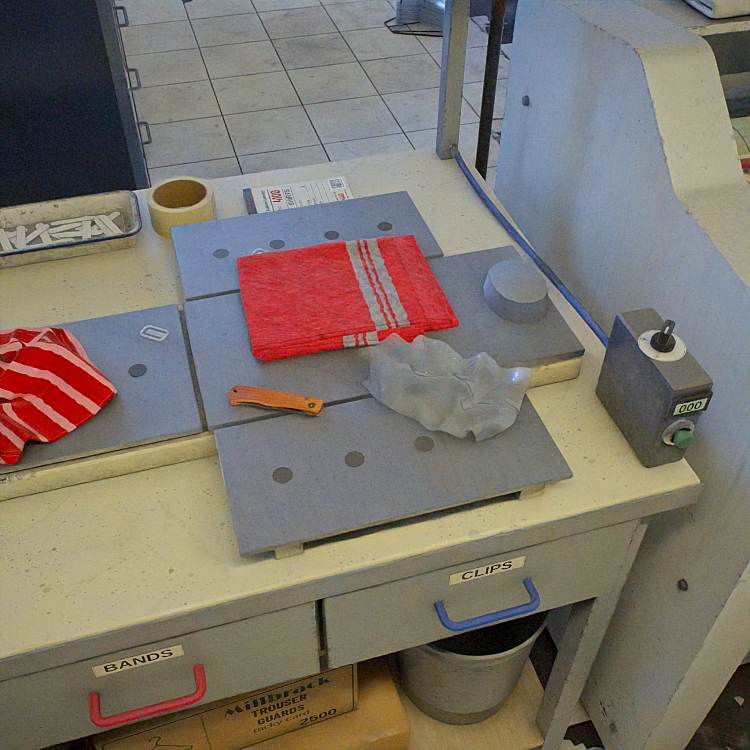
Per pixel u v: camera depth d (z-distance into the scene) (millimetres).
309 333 1027
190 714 1234
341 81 3627
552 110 1305
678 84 1057
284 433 931
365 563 872
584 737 1649
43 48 2353
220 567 867
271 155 3188
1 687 836
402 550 883
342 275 1108
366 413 953
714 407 1047
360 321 1042
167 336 1042
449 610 993
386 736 1390
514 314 1058
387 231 1204
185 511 916
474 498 871
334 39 3932
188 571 863
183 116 3397
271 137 3284
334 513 855
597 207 1229
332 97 3522
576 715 1674
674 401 875
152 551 880
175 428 935
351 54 3818
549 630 1764
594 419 1017
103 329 1051
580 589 1053
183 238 1189
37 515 911
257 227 1209
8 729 893
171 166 3126
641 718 1420
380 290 1087
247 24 4047
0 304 1161
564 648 1297
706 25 1197
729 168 1059
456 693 1388
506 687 1424
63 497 928
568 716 1428
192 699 887
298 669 985
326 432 932
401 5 3944
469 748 1468
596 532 966
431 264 1150
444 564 908
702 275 1018
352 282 1098
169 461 953
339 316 1048
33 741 925
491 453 912
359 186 1380
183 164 3137
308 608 900
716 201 1035
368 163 1431
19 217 1275
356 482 883
